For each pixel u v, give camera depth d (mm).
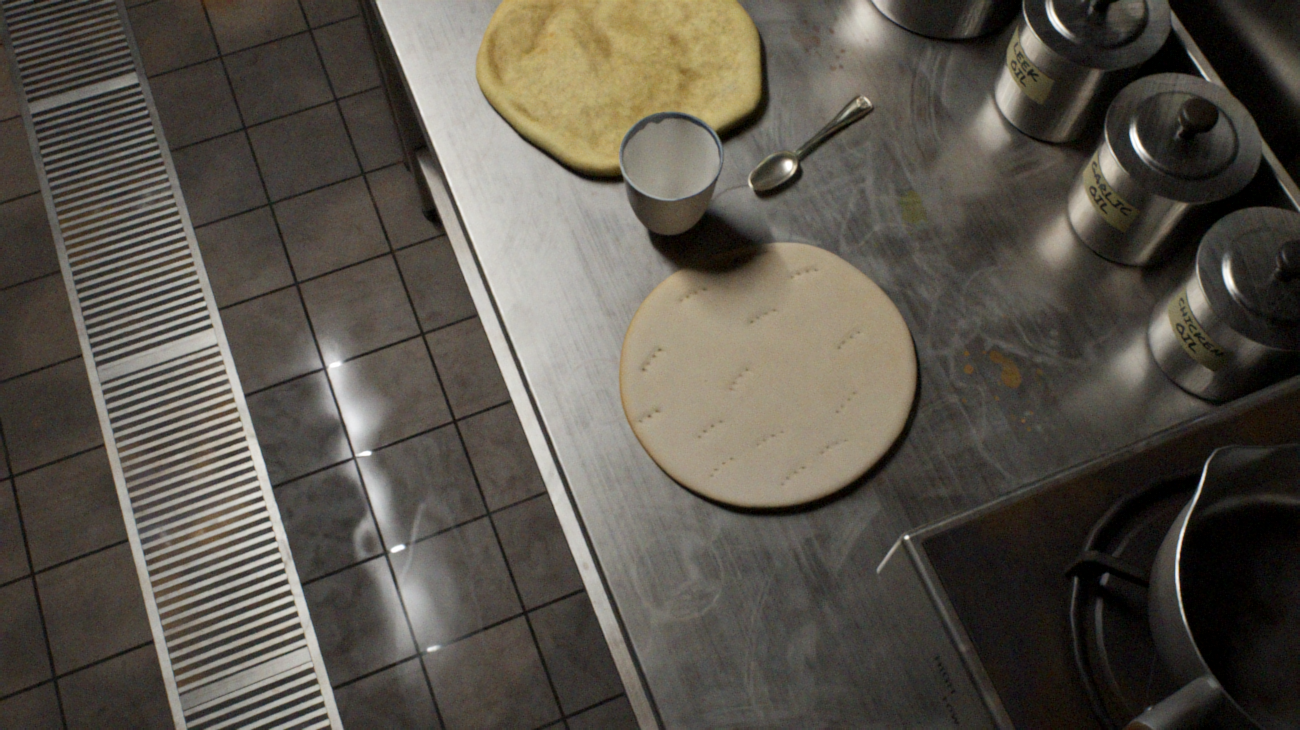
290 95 2046
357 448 1804
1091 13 989
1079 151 1077
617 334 1000
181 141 2007
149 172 1981
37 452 1793
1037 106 1045
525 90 1072
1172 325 958
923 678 896
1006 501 829
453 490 1781
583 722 1656
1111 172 962
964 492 952
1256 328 886
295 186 1977
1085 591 802
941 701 858
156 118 2022
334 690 1667
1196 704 661
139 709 1653
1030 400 983
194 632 1694
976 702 789
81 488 1773
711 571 924
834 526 939
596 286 1017
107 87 2044
